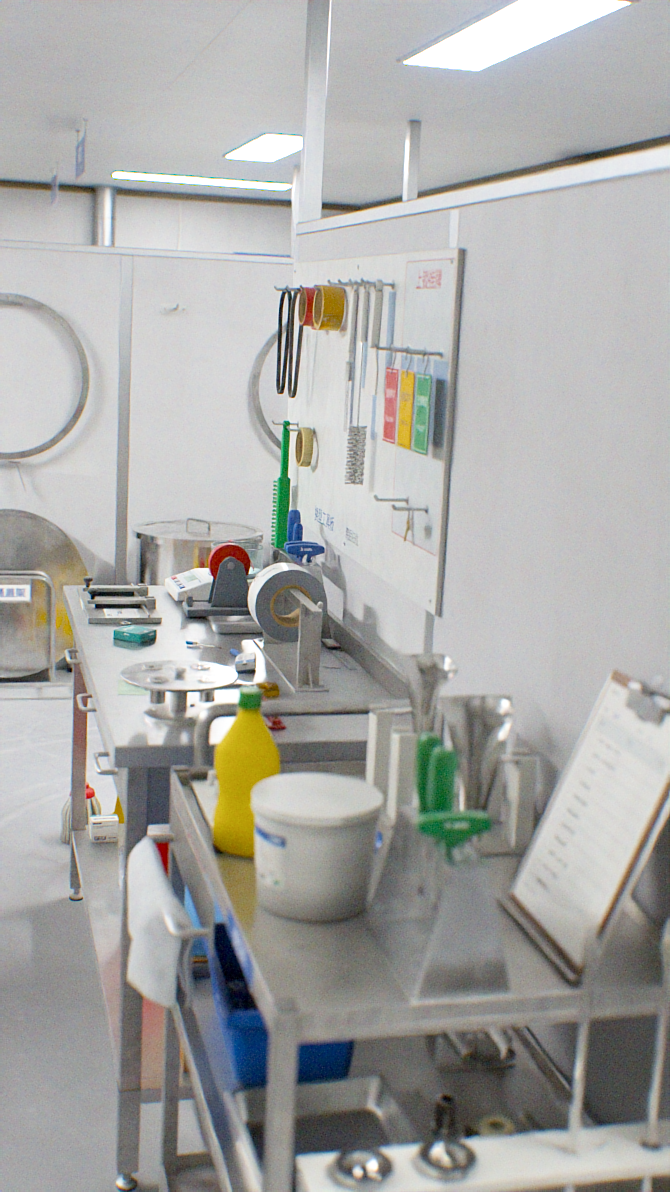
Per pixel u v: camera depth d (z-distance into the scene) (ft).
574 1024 6.574
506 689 7.402
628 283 6.035
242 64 16.280
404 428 8.645
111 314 19.675
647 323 5.865
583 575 6.474
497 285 7.530
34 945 11.747
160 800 8.275
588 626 6.421
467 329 7.983
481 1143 5.047
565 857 5.701
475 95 17.676
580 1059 4.934
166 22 14.079
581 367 6.496
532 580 7.060
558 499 6.749
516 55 14.682
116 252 19.526
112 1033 9.089
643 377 5.899
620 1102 6.112
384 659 9.519
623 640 6.078
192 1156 7.726
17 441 19.701
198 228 35.855
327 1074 6.566
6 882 12.977
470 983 5.089
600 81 16.218
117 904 11.027
